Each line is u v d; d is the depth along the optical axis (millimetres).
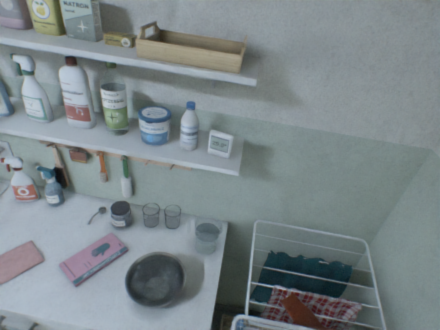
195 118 947
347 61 926
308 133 1090
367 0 826
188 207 1407
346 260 1462
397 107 987
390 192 1189
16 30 873
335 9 850
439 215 960
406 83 939
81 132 1022
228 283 1725
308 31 893
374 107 998
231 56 756
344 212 1285
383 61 911
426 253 989
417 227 1059
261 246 1493
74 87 949
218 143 965
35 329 1053
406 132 1033
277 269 1123
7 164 1248
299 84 990
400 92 958
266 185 1261
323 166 1164
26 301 989
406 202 1152
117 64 1042
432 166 1038
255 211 1359
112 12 943
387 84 949
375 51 898
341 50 910
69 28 855
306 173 1195
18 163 1249
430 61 892
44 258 1132
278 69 971
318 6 852
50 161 1363
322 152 1128
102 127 1069
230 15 899
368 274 1340
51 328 1027
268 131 1109
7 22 870
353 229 1335
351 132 1063
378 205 1236
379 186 1180
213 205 1375
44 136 974
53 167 1383
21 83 1144
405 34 861
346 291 1530
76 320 958
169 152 985
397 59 902
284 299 1058
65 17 838
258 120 1089
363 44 892
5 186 1431
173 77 1040
